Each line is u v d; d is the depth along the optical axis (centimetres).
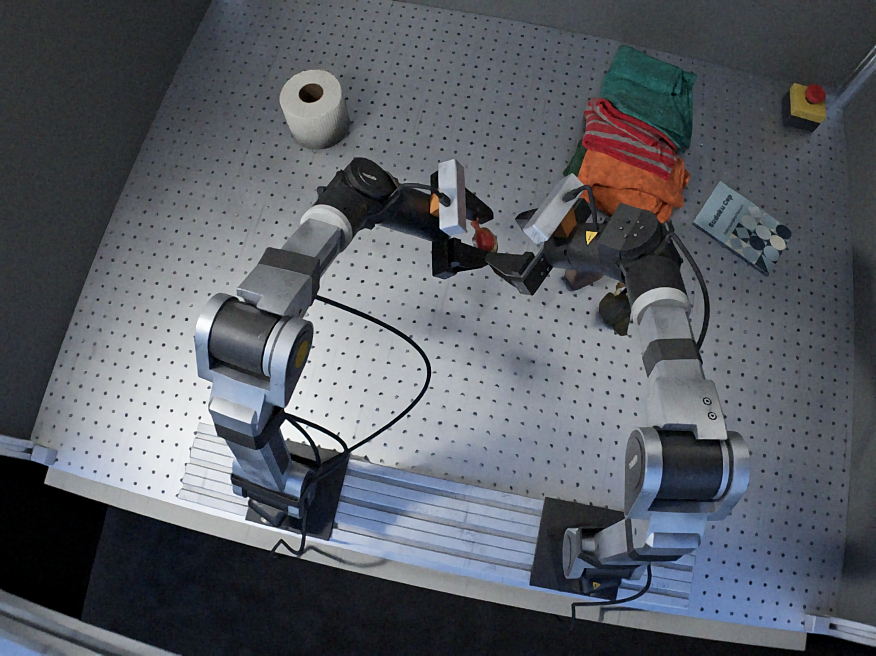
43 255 89.7
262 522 86.6
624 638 167.4
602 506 92.1
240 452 62.6
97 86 92.9
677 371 52.9
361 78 114.9
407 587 171.6
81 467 93.2
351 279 102.7
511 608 170.0
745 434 95.4
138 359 98.3
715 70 116.8
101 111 95.8
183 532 175.1
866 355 95.6
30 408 93.0
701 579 88.8
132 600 168.8
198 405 96.2
